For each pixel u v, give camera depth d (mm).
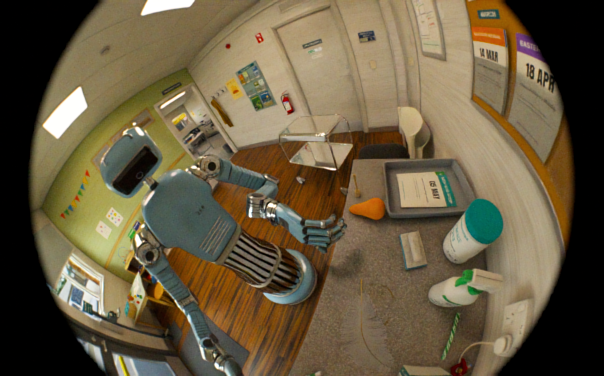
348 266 393
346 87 2000
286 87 2251
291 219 388
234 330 972
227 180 567
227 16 1234
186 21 822
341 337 258
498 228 141
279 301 926
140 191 1823
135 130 245
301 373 202
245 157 3427
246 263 651
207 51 1906
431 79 557
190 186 421
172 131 2322
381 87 1756
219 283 1402
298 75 2080
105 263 980
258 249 723
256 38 1664
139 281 1092
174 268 1764
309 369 208
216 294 1306
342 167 2024
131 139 230
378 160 636
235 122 3203
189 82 2437
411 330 203
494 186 216
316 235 369
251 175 648
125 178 228
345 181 1834
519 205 111
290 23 1435
